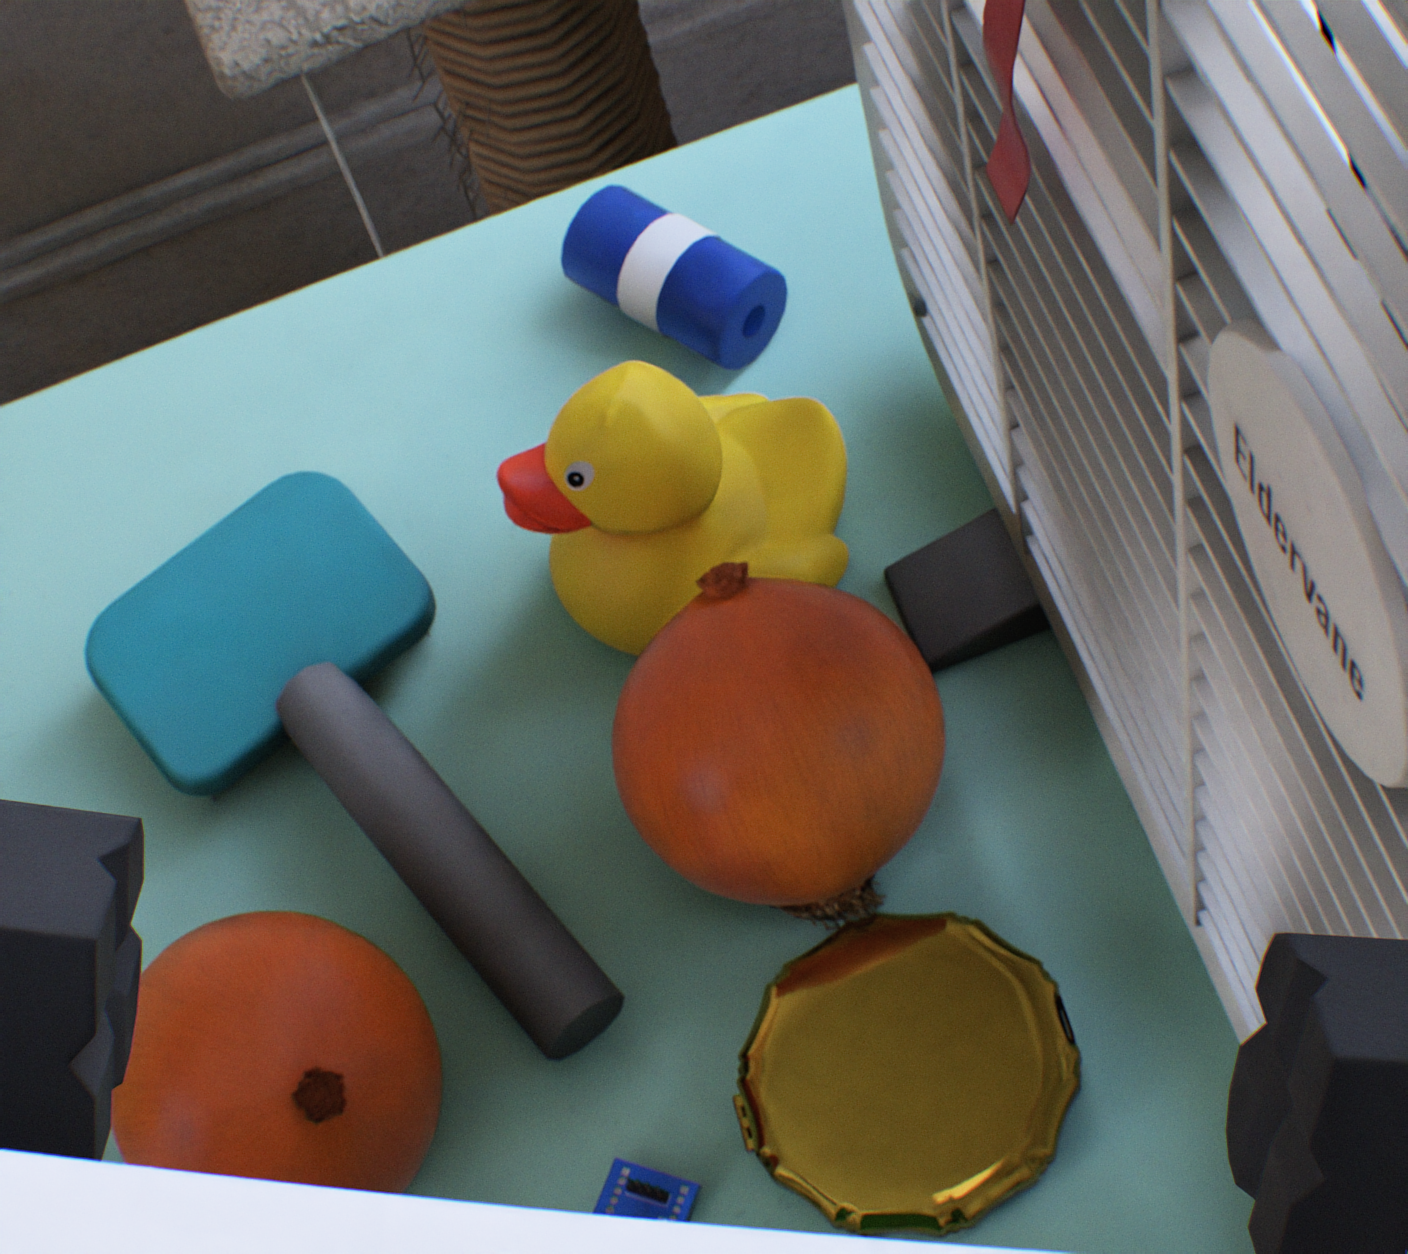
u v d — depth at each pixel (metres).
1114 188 0.448
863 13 0.626
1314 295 0.354
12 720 0.745
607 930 0.683
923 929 0.652
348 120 1.553
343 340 0.790
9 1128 0.157
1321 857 0.469
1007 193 0.484
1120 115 0.415
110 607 0.722
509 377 0.773
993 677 0.699
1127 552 0.561
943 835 0.680
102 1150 0.161
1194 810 0.576
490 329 0.783
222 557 0.724
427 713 0.723
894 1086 0.634
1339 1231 0.162
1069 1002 0.652
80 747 0.737
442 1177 0.657
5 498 0.784
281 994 0.606
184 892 0.709
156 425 0.787
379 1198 0.121
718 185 0.795
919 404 0.744
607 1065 0.664
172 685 0.710
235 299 1.637
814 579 0.701
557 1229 0.120
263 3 0.970
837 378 0.753
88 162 1.528
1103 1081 0.640
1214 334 0.411
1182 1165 0.626
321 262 1.635
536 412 0.765
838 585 0.721
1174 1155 0.628
